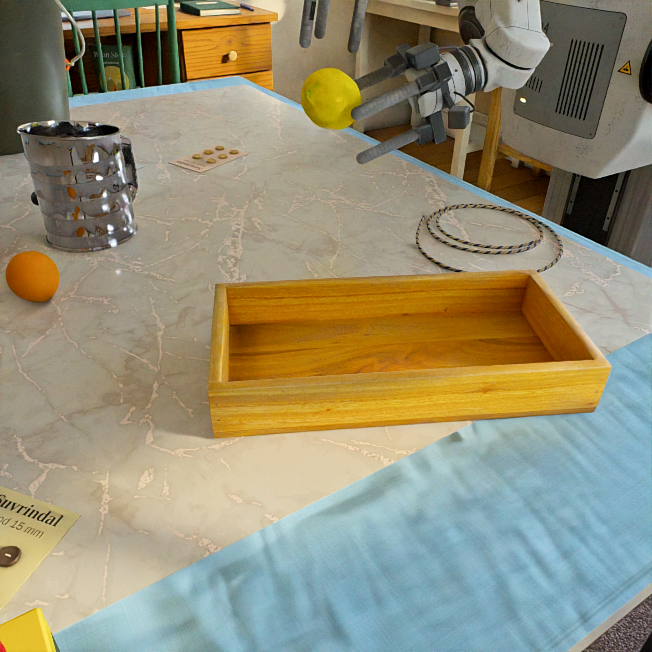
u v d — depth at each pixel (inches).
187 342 22.38
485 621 13.84
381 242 29.19
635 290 25.85
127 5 73.61
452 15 96.76
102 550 15.19
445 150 127.72
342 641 13.42
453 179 36.07
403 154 39.55
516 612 14.03
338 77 30.49
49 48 37.04
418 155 124.95
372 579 14.66
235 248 28.48
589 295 25.47
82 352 21.80
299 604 14.12
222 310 20.43
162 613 13.89
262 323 22.67
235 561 15.01
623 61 37.50
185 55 85.56
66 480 17.00
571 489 17.01
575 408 19.14
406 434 18.65
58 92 39.00
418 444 18.31
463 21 47.23
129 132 42.43
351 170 36.99
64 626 13.59
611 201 48.95
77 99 49.30
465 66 32.01
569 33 39.45
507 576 14.78
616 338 22.95
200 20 83.42
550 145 43.28
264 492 16.75
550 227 30.45
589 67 39.05
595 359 18.52
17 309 24.01
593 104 39.72
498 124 102.85
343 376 17.69
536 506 16.51
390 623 13.77
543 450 18.21
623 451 18.22
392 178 36.00
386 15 114.25
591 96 39.62
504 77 32.86
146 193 33.67
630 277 26.75
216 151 39.27
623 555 15.30
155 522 15.89
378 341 21.85
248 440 18.35
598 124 40.04
